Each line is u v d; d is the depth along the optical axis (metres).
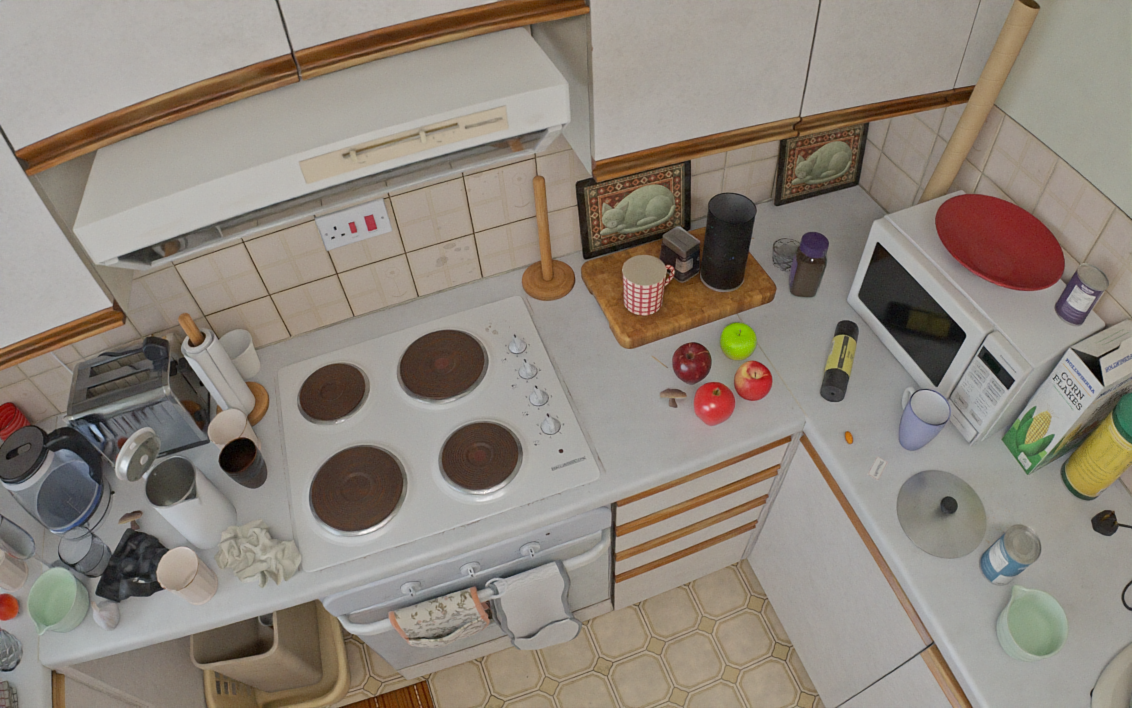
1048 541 1.118
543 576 1.319
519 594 1.335
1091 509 1.148
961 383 1.224
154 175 0.712
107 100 0.724
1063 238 1.192
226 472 1.195
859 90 1.168
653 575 1.736
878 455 1.267
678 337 1.478
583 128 1.093
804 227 1.692
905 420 1.216
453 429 1.336
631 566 1.624
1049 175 1.179
